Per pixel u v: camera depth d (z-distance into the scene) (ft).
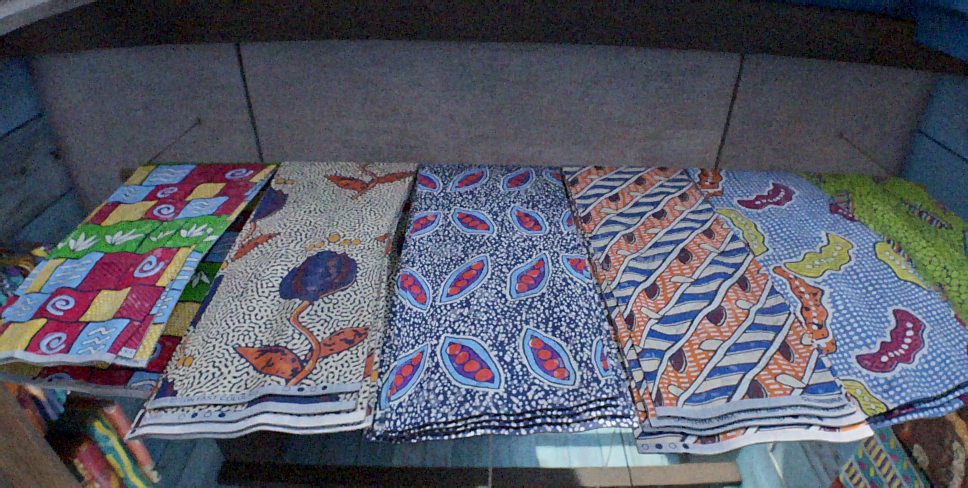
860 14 3.203
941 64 3.350
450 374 1.757
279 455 9.093
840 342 1.951
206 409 1.614
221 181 2.823
